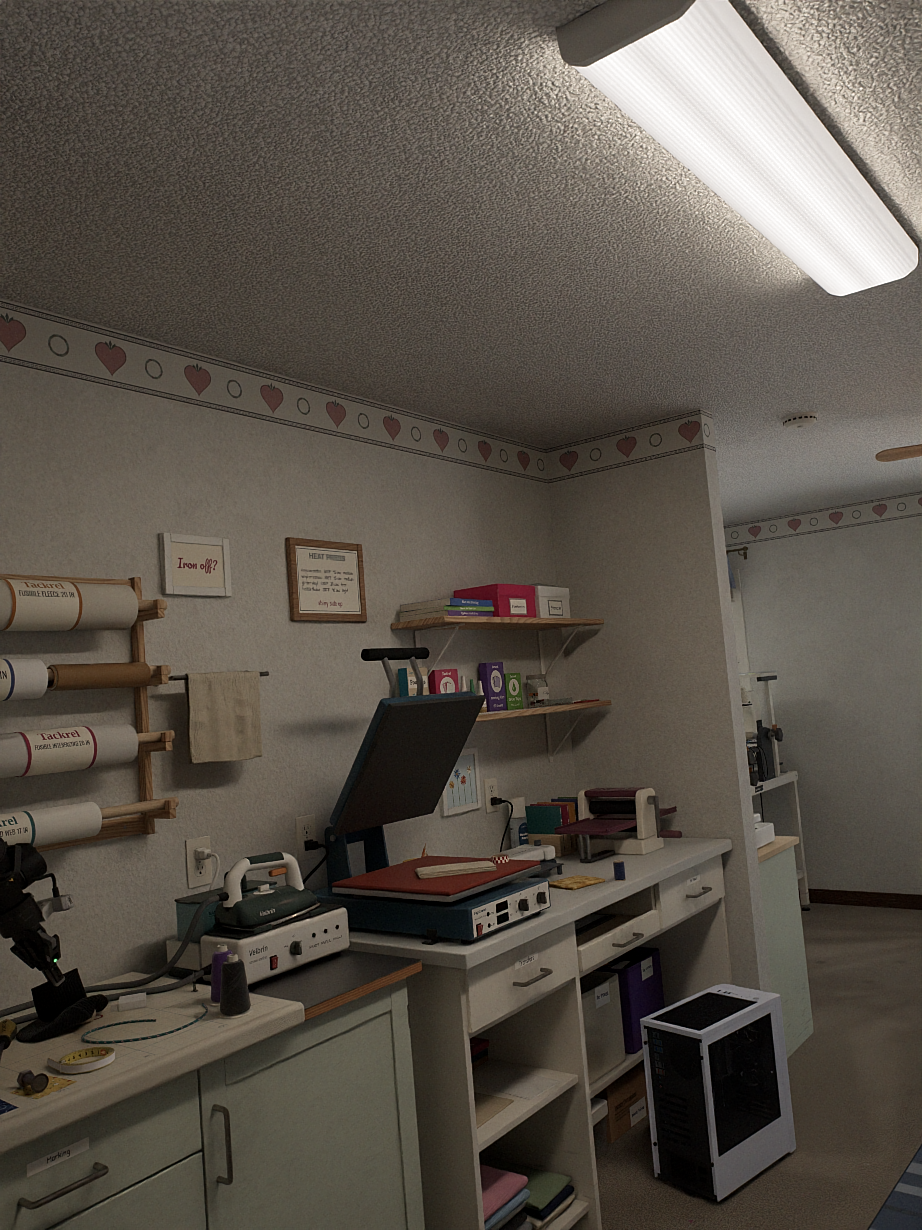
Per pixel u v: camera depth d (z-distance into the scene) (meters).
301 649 2.690
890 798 5.631
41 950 1.765
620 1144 3.028
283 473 2.711
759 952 3.315
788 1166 2.812
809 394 3.388
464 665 3.265
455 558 3.293
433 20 1.353
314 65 1.428
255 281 2.132
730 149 1.626
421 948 2.228
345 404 2.943
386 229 1.945
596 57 1.355
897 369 3.178
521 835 3.279
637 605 3.583
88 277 2.047
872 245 2.050
